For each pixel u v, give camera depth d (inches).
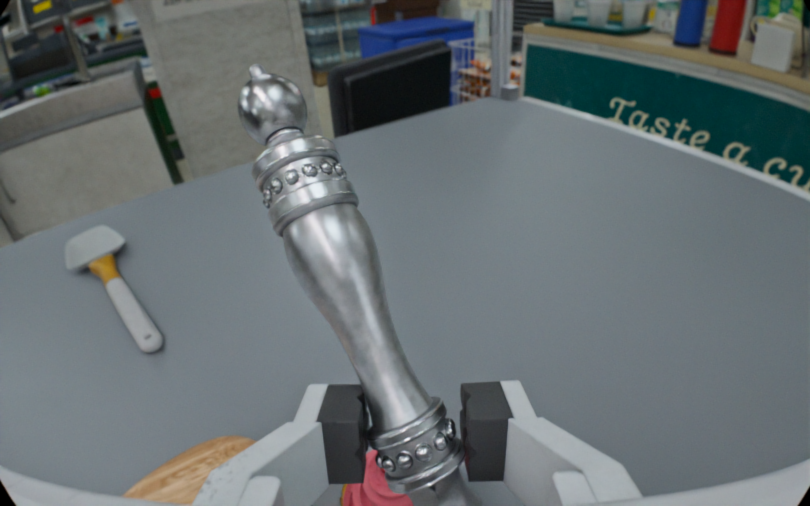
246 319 13.93
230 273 16.17
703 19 38.65
